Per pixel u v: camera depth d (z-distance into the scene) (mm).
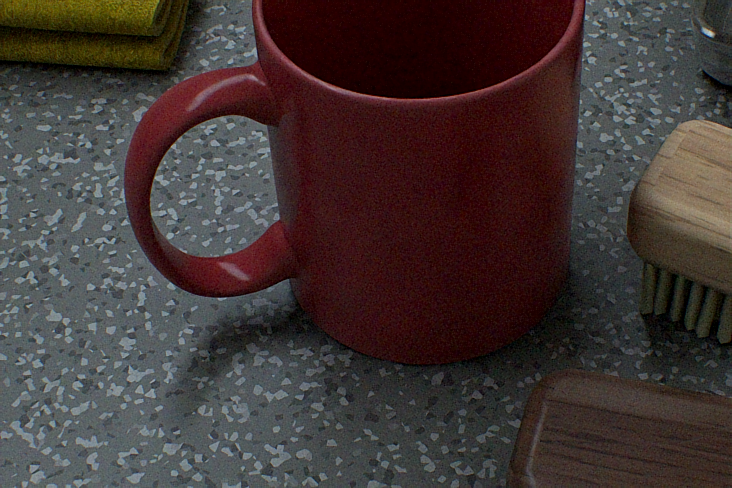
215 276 414
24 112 488
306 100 353
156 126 367
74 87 495
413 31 426
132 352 420
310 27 406
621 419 346
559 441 342
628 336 417
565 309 424
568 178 393
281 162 384
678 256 395
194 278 408
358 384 410
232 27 512
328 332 419
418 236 373
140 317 429
